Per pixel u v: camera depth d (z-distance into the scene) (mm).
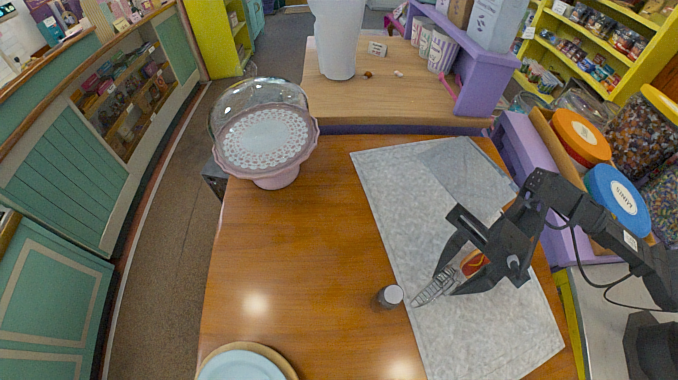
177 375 823
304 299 366
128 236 1234
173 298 1038
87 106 893
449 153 527
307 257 407
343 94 611
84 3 714
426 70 700
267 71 2260
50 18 1329
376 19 3278
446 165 506
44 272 589
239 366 277
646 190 374
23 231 522
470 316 330
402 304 355
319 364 307
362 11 506
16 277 464
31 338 463
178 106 1784
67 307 668
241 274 389
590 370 249
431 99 601
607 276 347
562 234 372
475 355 293
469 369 282
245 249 416
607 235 188
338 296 368
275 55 2488
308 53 772
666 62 718
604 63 1260
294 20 3296
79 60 770
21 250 503
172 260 1157
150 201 1381
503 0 321
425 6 619
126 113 1185
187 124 1825
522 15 336
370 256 405
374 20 3241
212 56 2018
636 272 172
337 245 418
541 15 1619
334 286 377
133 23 1119
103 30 893
